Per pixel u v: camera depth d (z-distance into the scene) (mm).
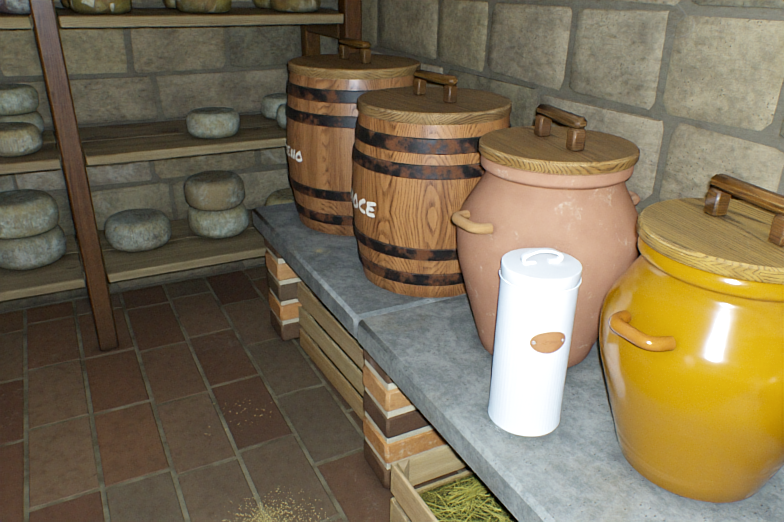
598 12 1253
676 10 1108
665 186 1187
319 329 1789
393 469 1261
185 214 2288
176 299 2242
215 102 2193
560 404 991
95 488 1429
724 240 763
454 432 1020
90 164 1725
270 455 1528
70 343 1974
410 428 1385
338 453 1537
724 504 865
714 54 1057
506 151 1013
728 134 1063
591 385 1107
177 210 2272
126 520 1346
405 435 1392
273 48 2212
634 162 1006
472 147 1259
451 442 1033
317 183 1656
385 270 1391
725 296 737
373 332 1262
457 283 1382
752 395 728
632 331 764
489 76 1600
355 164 1380
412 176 1268
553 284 878
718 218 832
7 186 2009
